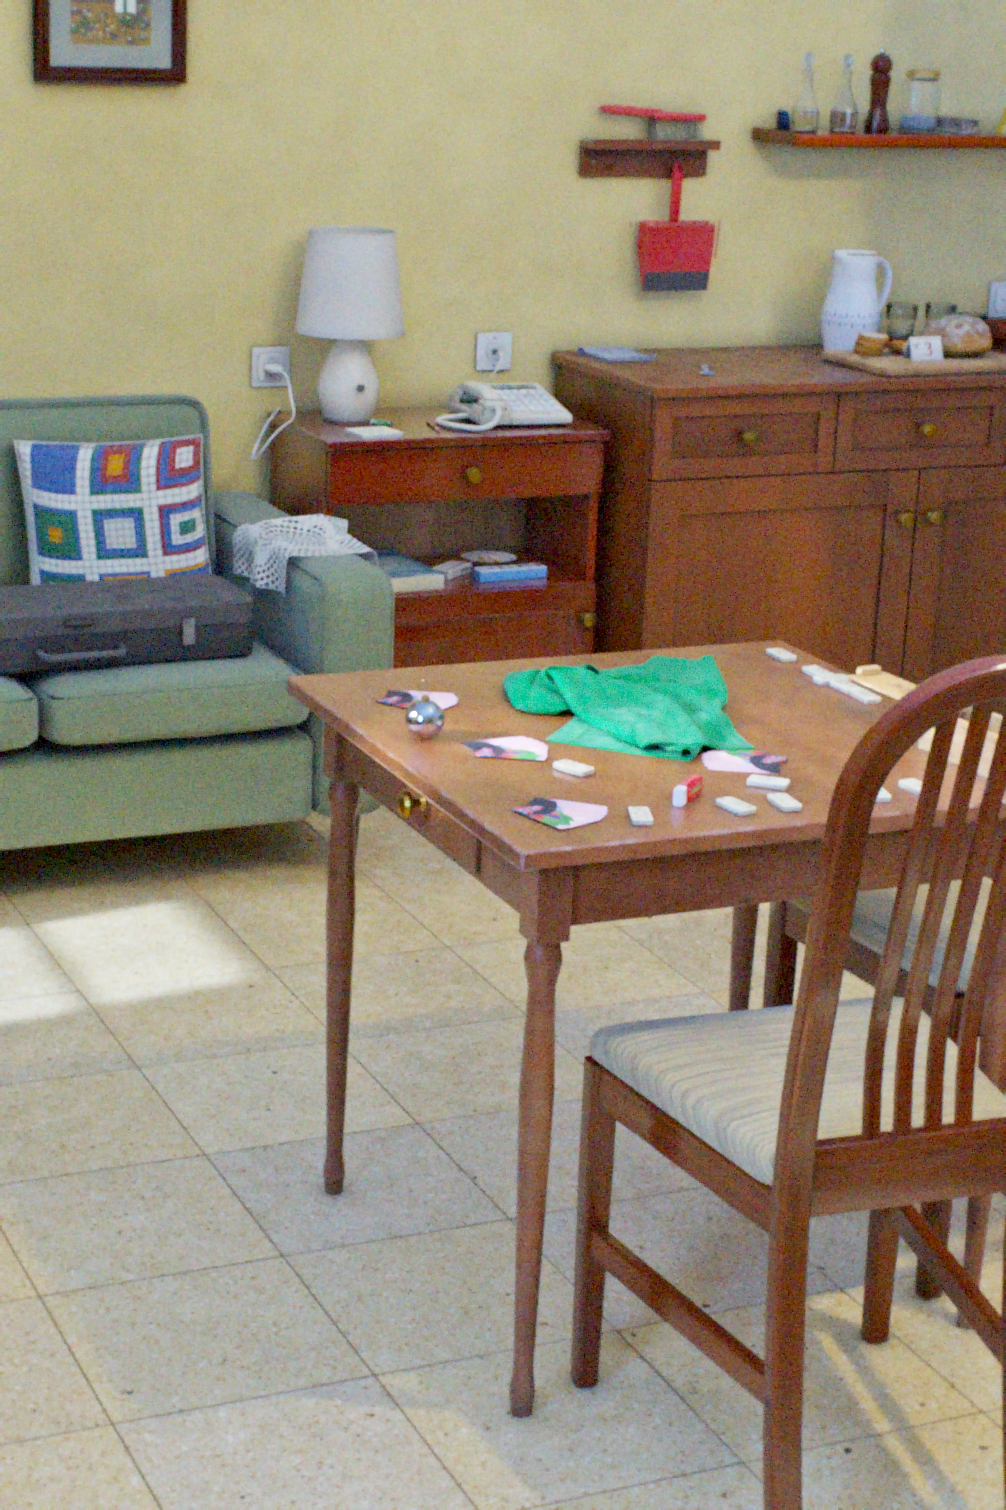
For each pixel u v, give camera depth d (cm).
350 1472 310.0
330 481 526.7
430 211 556.9
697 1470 313.5
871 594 572.1
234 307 545.6
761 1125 292.5
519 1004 448.9
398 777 338.1
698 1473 313.0
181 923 479.0
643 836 301.4
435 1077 418.7
